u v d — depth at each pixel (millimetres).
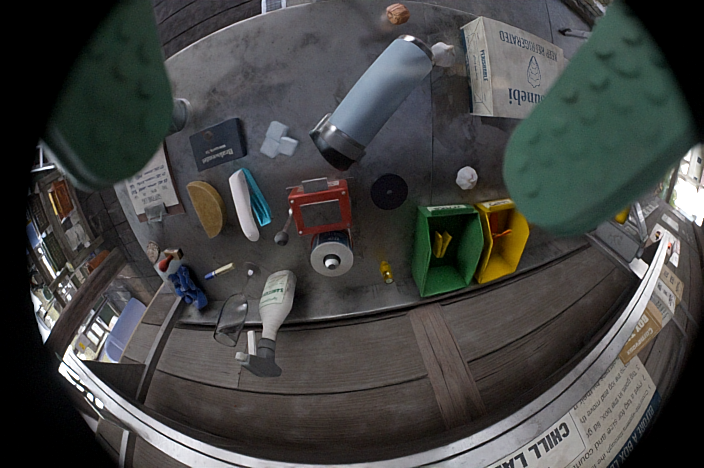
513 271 496
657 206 739
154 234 357
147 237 355
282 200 391
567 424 78
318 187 331
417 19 231
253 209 389
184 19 407
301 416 289
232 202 371
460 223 488
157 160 267
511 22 705
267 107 290
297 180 375
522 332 391
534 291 491
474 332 430
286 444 229
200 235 393
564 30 591
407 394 328
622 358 128
